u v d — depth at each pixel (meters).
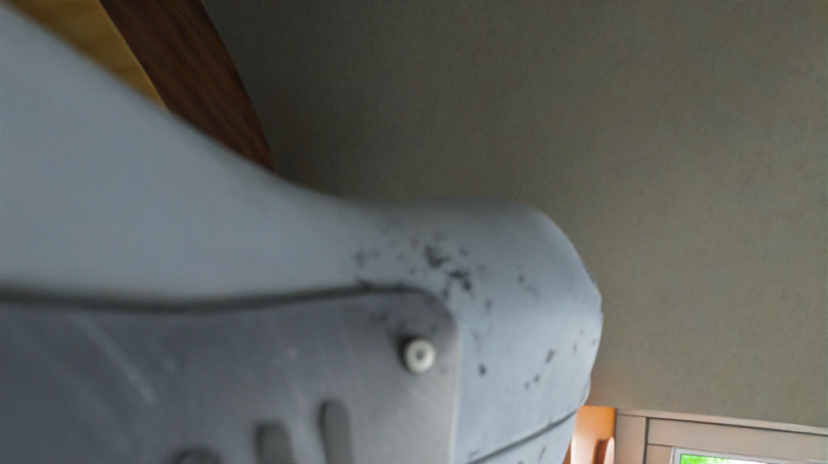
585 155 0.330
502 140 0.353
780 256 0.297
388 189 0.417
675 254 0.332
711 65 0.276
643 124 0.303
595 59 0.302
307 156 0.445
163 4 0.243
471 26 0.332
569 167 0.339
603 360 0.391
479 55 0.336
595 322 0.053
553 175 0.347
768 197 0.287
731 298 0.325
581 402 0.068
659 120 0.298
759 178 0.285
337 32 0.383
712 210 0.306
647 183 0.319
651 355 0.371
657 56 0.286
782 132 0.271
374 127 0.399
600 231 0.351
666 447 0.696
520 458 0.055
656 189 0.318
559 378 0.052
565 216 0.358
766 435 0.619
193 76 0.253
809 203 0.278
